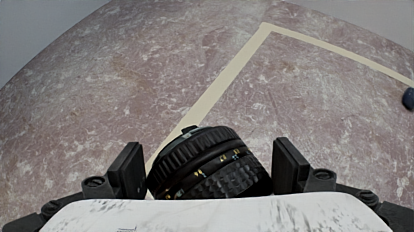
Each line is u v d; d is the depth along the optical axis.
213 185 0.121
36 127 0.494
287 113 0.489
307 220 0.057
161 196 0.132
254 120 0.482
